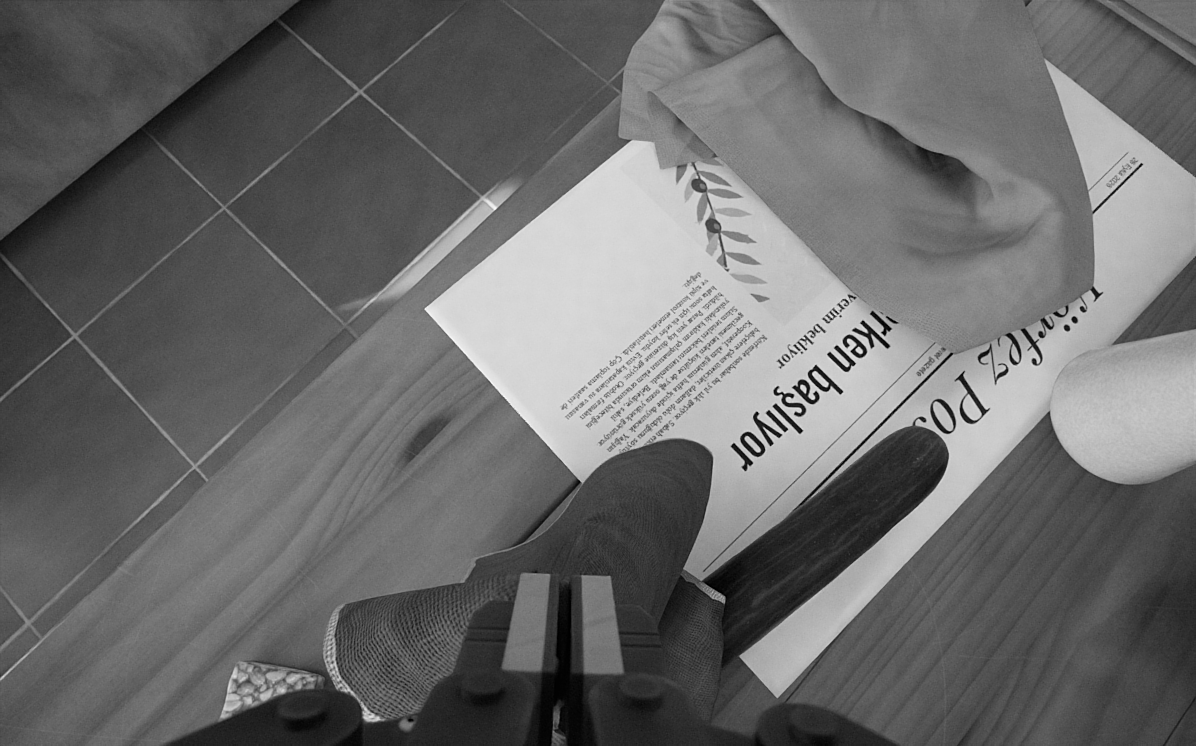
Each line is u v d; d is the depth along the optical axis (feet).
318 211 4.125
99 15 3.489
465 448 1.262
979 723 1.146
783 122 1.411
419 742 0.232
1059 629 1.182
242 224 4.106
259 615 1.191
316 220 4.111
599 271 1.346
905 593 1.198
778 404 1.280
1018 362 1.299
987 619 1.187
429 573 1.208
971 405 1.279
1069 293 1.286
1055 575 1.204
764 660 1.171
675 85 1.413
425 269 4.030
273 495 1.242
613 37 4.427
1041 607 1.191
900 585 1.201
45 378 3.874
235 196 4.153
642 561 0.589
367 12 4.482
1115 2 1.489
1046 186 1.264
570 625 0.372
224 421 3.810
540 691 0.289
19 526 3.671
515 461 1.256
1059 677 1.163
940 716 1.149
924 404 1.280
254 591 1.201
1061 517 1.229
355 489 1.244
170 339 3.929
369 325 3.946
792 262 1.350
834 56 1.402
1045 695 1.156
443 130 4.260
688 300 1.331
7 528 3.669
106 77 3.720
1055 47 1.475
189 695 1.159
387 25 4.456
